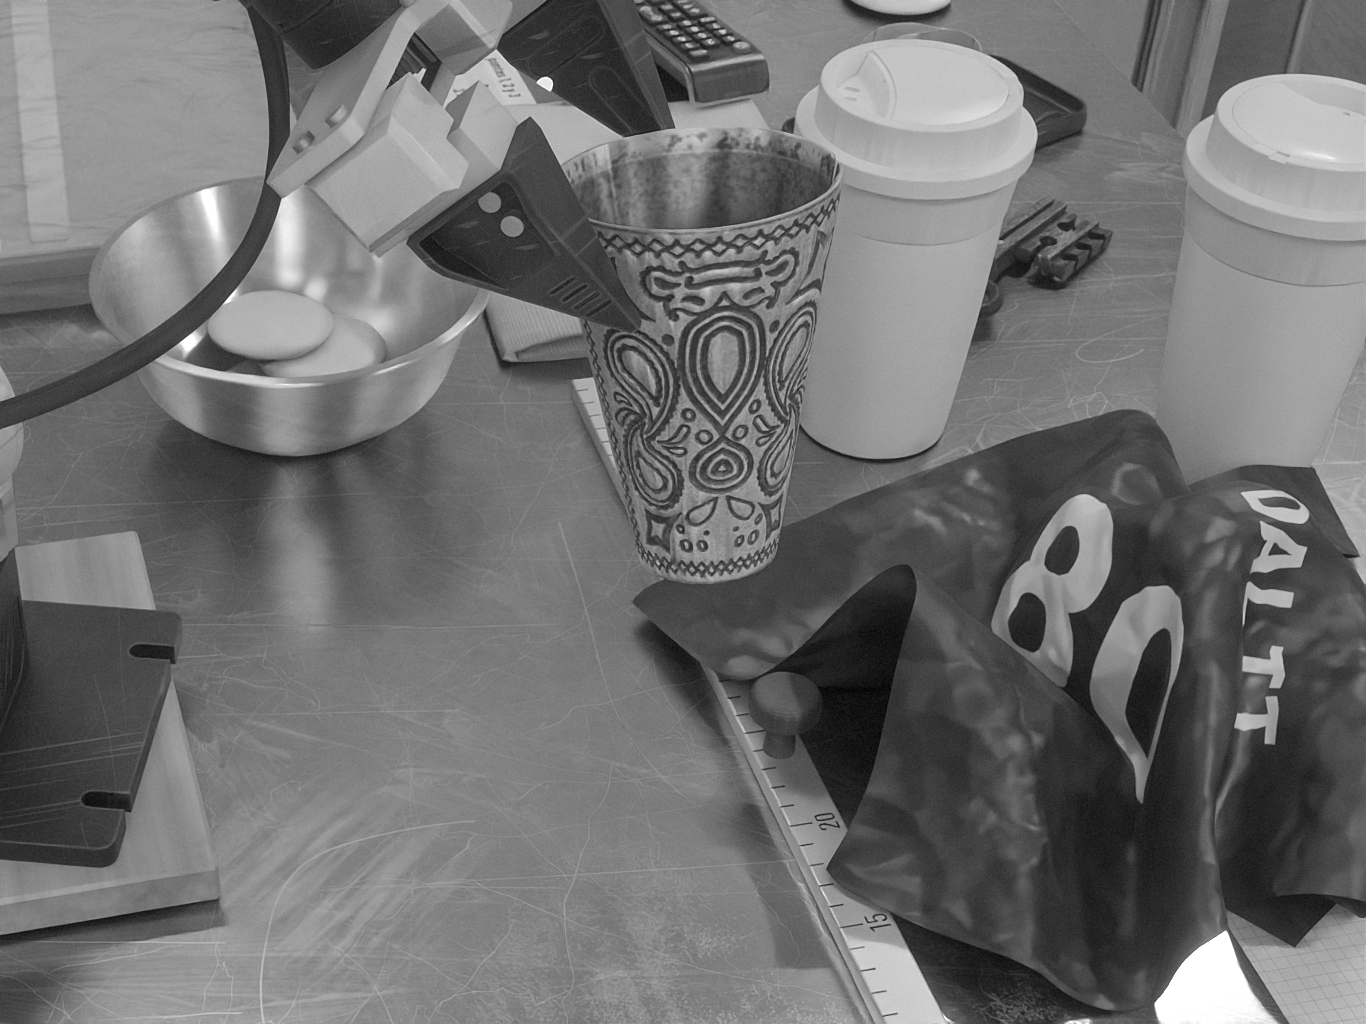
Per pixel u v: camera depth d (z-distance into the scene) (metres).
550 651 0.915
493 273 0.569
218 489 0.994
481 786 0.857
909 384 0.979
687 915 0.809
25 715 0.845
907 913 0.794
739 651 0.896
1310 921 0.802
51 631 0.880
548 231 0.554
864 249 0.938
